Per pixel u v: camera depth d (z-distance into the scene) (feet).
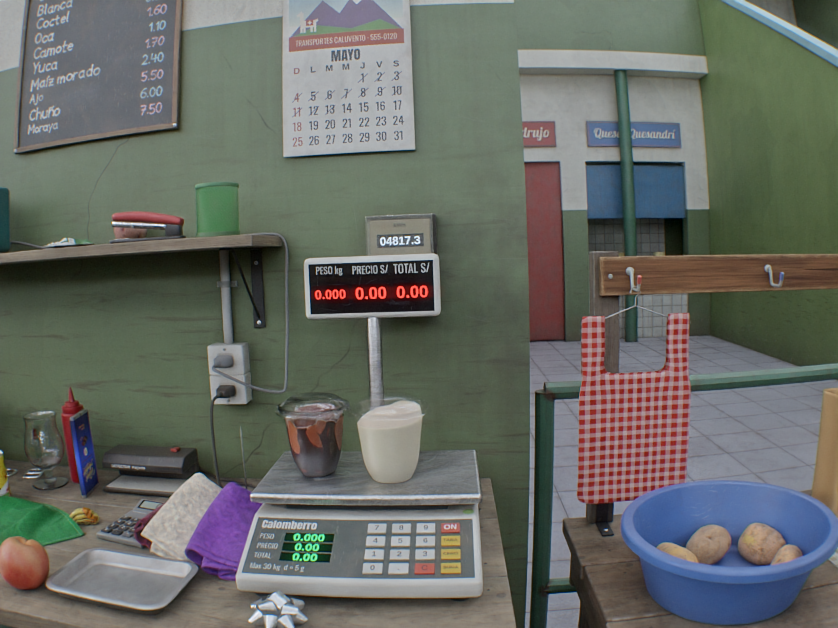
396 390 4.101
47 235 4.171
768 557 2.859
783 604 2.399
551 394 4.213
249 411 4.175
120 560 2.800
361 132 3.937
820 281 3.534
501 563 2.891
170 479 4.017
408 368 4.084
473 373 4.061
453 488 2.928
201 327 4.148
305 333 4.106
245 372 4.047
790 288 3.553
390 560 2.608
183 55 4.002
